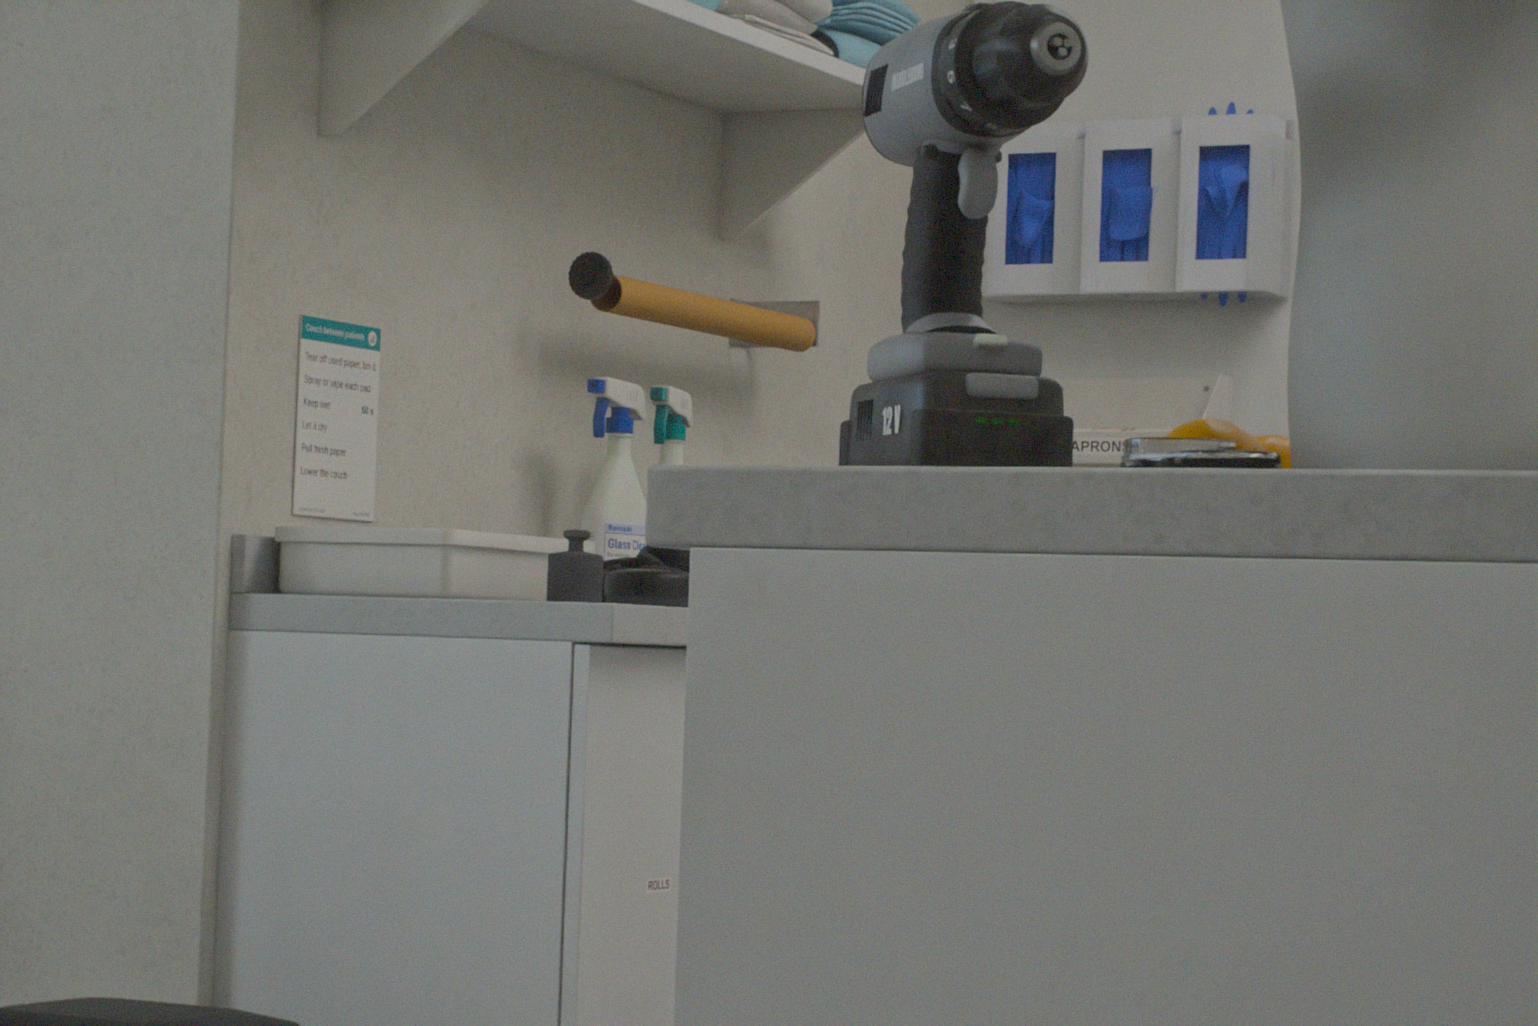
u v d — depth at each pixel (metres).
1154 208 4.919
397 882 3.462
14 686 3.666
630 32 3.941
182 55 3.610
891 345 1.675
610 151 4.252
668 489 1.617
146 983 3.568
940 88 1.641
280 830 3.529
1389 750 1.454
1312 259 1.615
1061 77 1.583
